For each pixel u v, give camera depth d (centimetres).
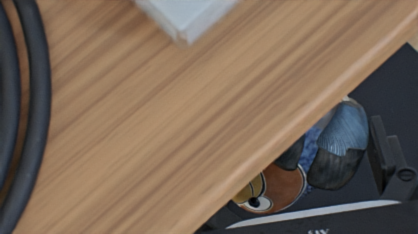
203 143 31.0
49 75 31.1
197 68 31.6
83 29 31.9
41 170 30.9
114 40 31.8
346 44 31.6
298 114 31.2
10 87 30.9
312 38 31.7
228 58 31.6
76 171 30.9
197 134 31.1
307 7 31.9
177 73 31.5
